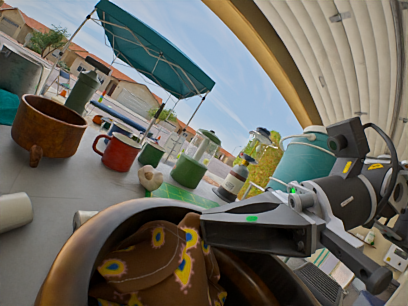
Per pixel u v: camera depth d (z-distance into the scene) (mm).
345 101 1248
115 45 2809
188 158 519
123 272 70
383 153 1391
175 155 4908
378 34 498
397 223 81
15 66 169
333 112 1500
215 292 114
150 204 113
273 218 91
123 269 72
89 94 302
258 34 1096
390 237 75
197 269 86
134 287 63
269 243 93
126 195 257
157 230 111
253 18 1027
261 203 127
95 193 202
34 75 230
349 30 646
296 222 78
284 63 1329
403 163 70
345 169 101
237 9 942
